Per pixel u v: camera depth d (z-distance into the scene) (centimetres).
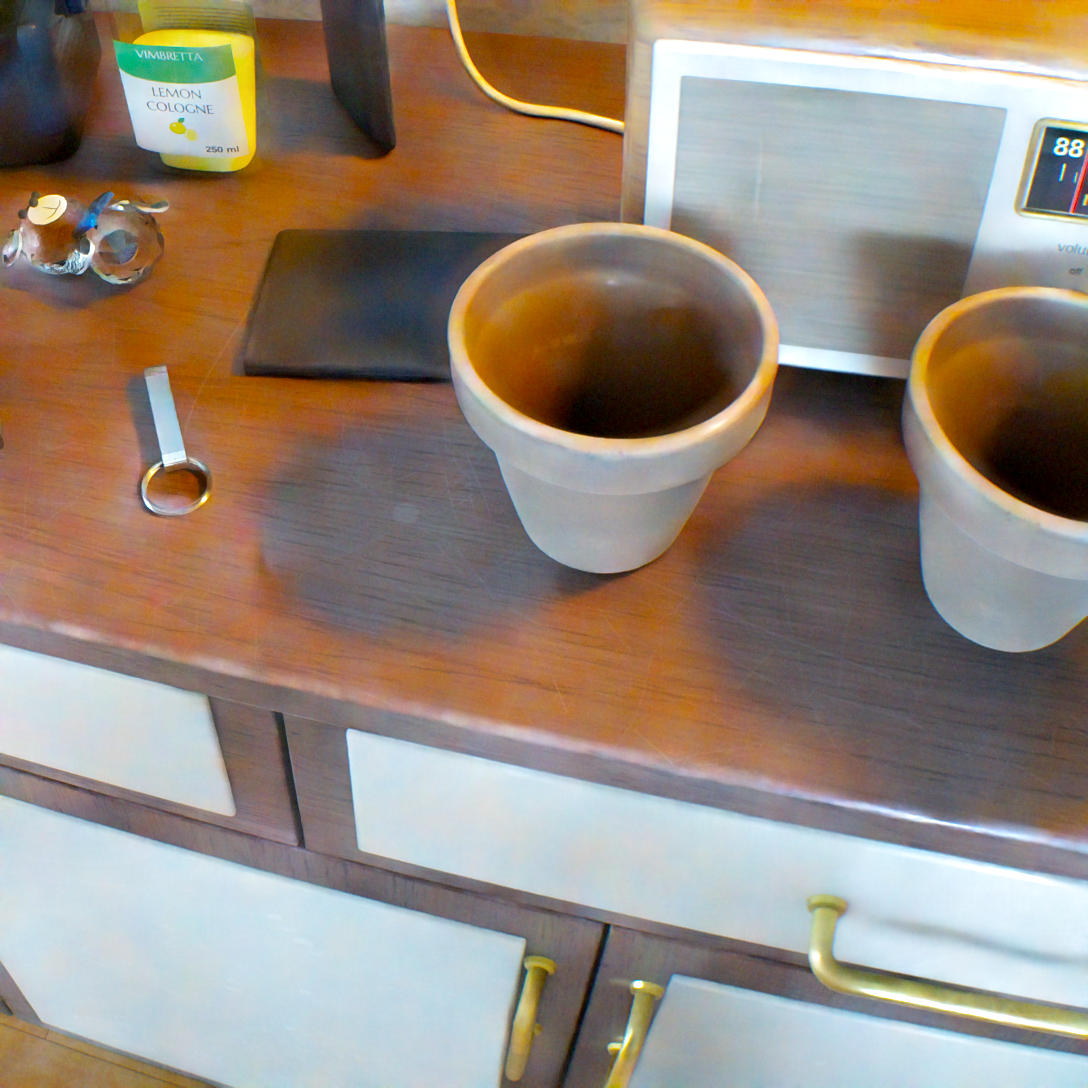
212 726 58.6
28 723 65.7
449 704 48.0
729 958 55.9
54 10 71.3
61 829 74.5
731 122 45.0
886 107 41.8
